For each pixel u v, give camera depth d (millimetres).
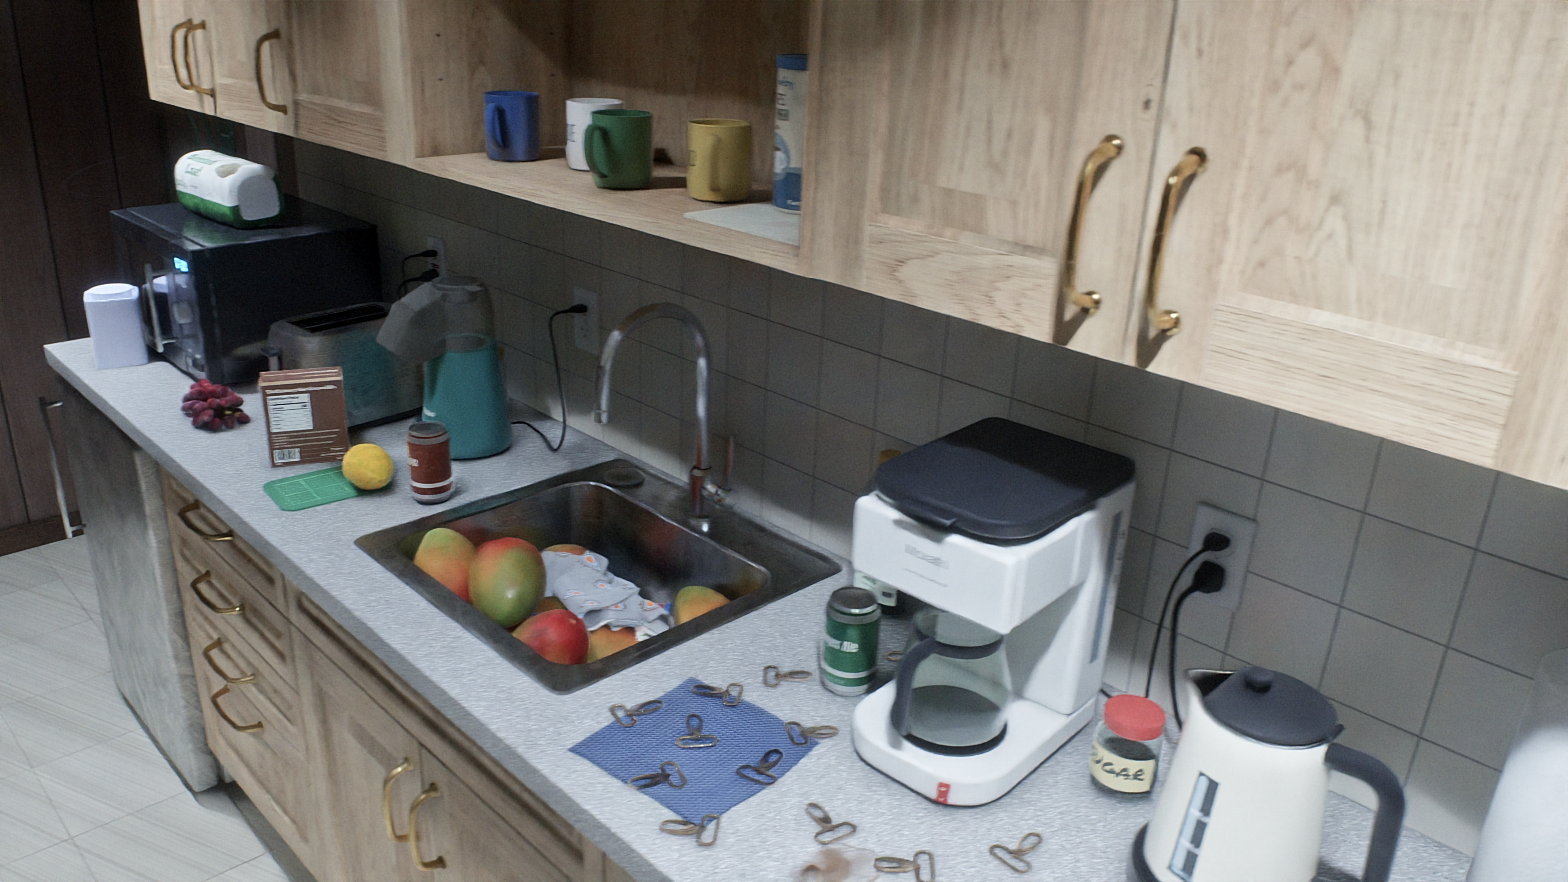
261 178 2320
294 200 2626
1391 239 793
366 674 1659
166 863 2322
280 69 1998
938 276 1083
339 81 1855
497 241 2212
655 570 1874
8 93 3143
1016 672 1329
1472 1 722
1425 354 794
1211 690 1092
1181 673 1361
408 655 1440
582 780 1232
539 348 2194
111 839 2376
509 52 1788
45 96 3211
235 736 2265
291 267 2307
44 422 2491
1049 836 1177
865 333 1593
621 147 1509
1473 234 755
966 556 1115
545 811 1353
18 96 3163
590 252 2005
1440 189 763
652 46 1726
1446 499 1101
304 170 2763
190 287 2200
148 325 2466
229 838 2401
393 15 1679
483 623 1514
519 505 1874
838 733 1328
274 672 1974
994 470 1199
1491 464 779
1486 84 728
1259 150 850
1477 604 1102
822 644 1504
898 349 1557
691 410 1908
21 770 2562
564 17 1837
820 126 1142
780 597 1610
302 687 1883
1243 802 1002
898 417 1586
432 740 1542
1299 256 841
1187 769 1045
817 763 1275
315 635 1776
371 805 1784
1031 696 1323
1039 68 958
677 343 1892
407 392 2166
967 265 1056
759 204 1459
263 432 2095
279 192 2358
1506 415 765
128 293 2378
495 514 1845
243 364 2295
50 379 3438
